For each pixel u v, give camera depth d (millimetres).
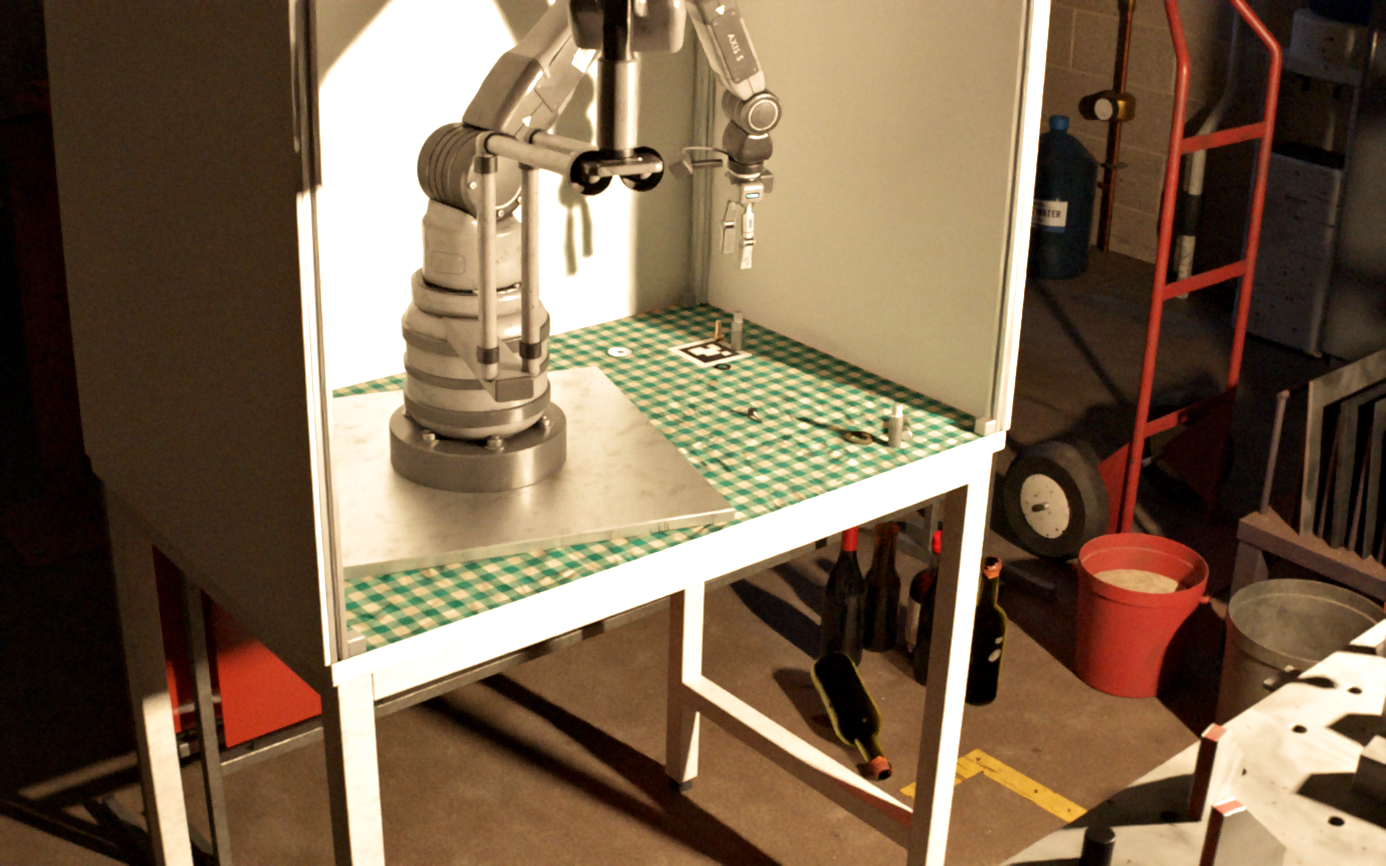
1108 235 5679
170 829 2250
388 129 2185
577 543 1875
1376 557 3073
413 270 2279
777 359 2401
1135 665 3147
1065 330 5014
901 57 2186
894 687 3211
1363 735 1523
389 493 1945
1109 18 5524
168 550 1945
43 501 3784
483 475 1945
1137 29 5451
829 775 2567
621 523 1893
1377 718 1549
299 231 1467
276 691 2572
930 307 2251
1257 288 4927
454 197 1874
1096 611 3150
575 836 2769
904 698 3177
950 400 2262
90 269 1896
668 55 2433
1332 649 3057
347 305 2231
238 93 1499
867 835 2789
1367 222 4538
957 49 2110
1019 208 2073
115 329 1873
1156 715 3131
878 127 2247
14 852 2650
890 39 2193
